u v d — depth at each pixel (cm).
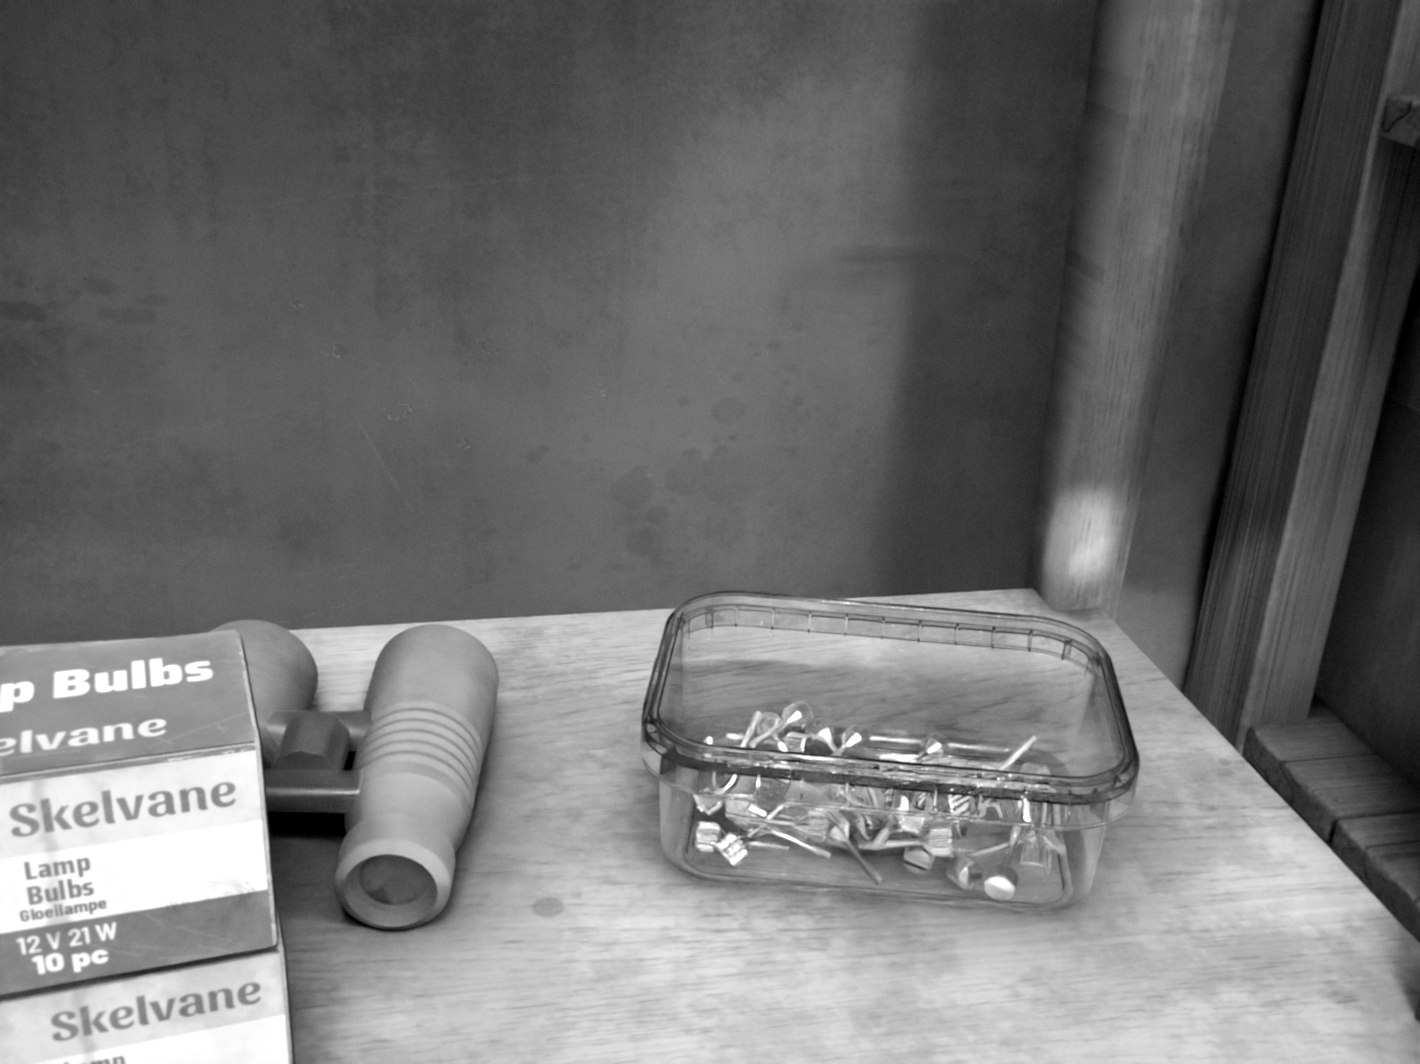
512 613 89.6
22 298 76.2
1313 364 86.0
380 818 56.9
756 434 88.3
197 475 82.0
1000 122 83.8
